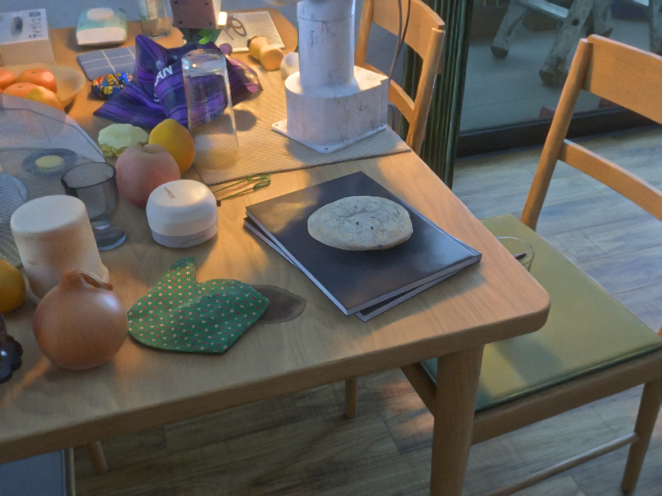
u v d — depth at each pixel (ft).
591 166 3.881
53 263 2.116
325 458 4.472
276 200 2.660
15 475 2.692
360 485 4.295
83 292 1.858
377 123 3.256
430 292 2.261
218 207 2.739
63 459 2.783
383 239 2.308
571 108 3.888
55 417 1.832
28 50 4.132
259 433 4.653
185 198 2.429
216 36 3.860
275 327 2.126
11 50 4.097
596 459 4.433
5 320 2.172
